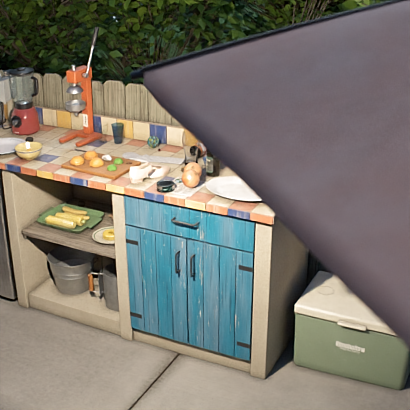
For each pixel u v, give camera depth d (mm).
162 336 3739
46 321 3976
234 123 897
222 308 3470
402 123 779
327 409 3321
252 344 3481
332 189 738
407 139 753
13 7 7287
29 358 3651
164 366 3627
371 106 825
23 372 3540
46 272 4209
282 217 734
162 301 3615
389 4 972
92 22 6454
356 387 3470
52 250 4137
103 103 4077
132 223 3513
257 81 937
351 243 655
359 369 3485
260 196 779
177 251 3459
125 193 3419
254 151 846
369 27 935
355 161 761
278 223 3267
